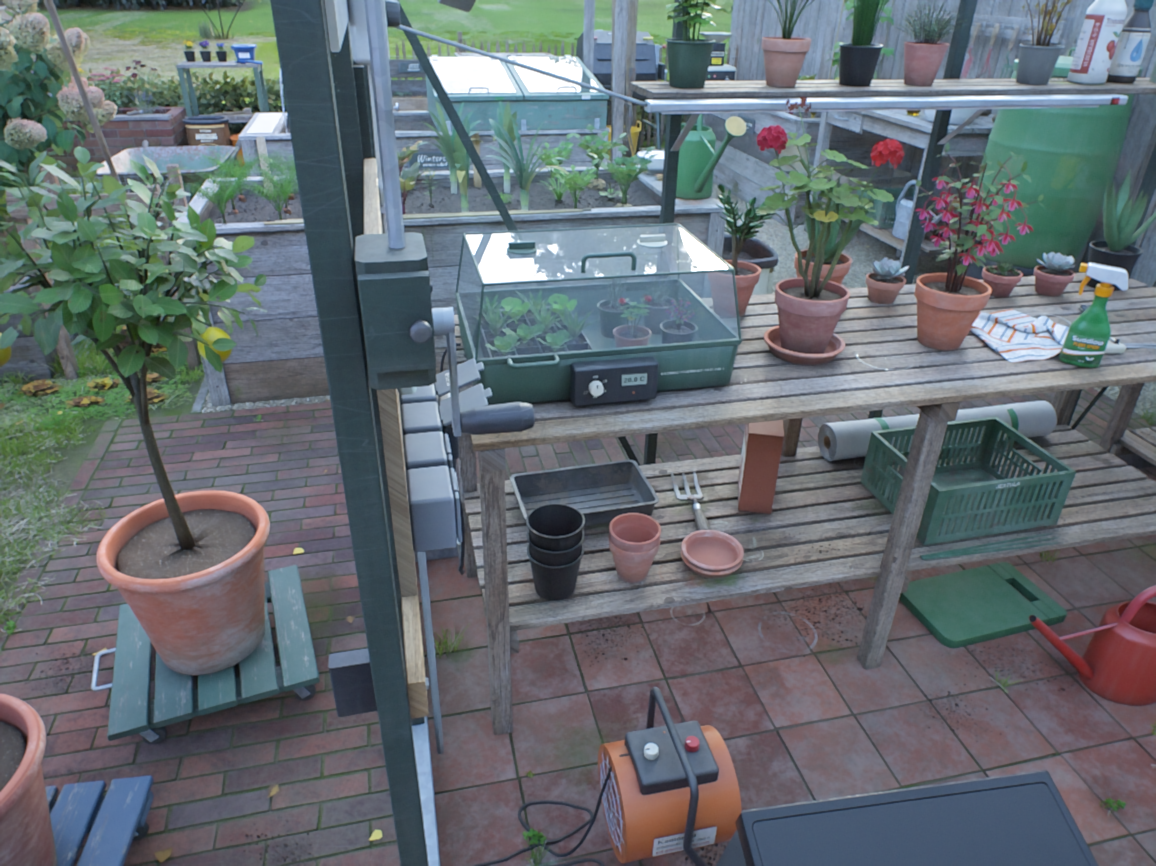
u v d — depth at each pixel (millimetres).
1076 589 2370
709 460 2386
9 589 2273
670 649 2127
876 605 1996
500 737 1873
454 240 3154
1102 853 1651
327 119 531
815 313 1725
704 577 1934
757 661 2096
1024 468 2211
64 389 3346
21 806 1288
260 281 1706
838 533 2085
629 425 1537
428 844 1534
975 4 1997
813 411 1611
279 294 3101
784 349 1785
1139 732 1920
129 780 1629
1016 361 1827
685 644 2144
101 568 1710
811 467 2363
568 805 1718
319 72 517
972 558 2014
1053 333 1929
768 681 2037
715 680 2037
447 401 1103
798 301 1725
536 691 1995
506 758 1823
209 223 1503
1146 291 2265
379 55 528
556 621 1793
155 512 1913
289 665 1905
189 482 2771
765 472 2091
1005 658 2122
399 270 573
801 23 6801
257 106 7698
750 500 2141
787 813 984
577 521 1825
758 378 1727
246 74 11876
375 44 525
